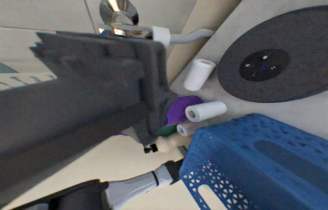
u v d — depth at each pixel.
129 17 0.144
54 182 0.397
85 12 0.137
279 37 0.102
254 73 0.126
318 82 0.091
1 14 0.118
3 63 0.174
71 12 0.133
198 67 0.192
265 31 0.109
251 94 0.139
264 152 0.174
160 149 0.290
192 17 0.191
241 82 0.145
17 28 0.135
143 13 0.157
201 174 0.280
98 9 0.138
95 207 0.177
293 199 0.159
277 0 0.116
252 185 0.214
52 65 0.058
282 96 0.114
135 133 0.069
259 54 0.118
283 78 0.109
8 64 0.178
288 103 0.135
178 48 0.264
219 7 0.187
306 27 0.088
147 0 0.143
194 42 0.258
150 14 0.161
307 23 0.086
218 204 0.548
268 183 0.184
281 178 0.073
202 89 0.257
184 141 0.312
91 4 0.131
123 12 0.139
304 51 0.092
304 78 0.097
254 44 0.120
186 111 0.216
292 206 0.163
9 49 0.155
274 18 0.101
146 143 0.084
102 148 0.488
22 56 0.171
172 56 0.290
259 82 0.128
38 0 0.115
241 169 0.225
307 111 0.123
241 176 0.231
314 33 0.086
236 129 0.123
